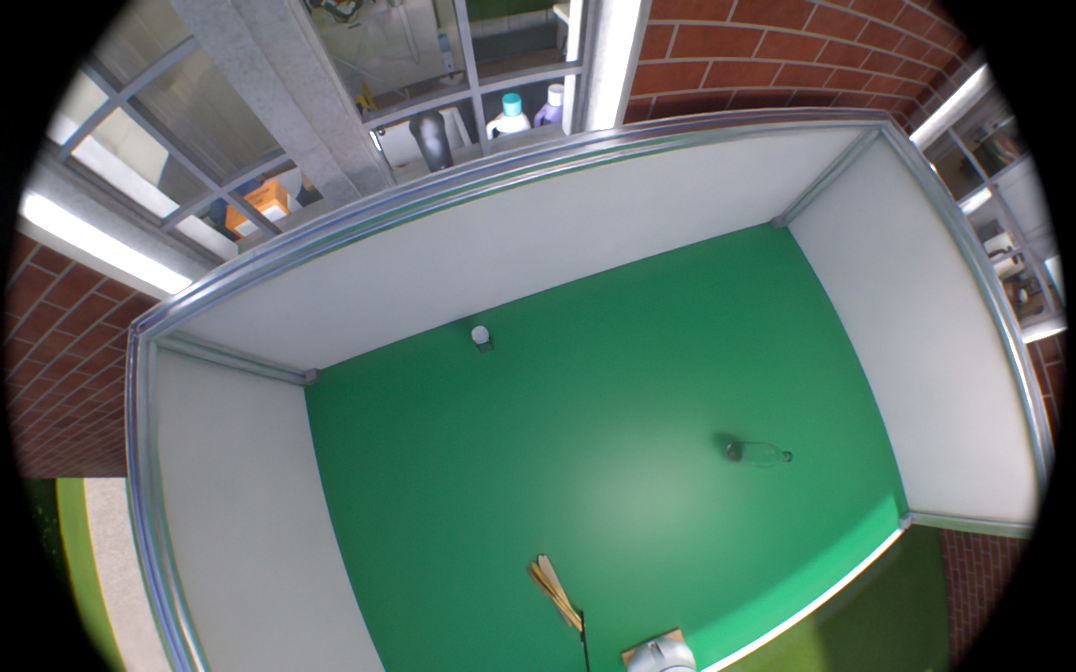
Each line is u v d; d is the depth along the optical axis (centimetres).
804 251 103.7
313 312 65.1
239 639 37.8
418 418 90.4
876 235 73.3
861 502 79.3
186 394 49.8
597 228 76.0
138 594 133.9
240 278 41.4
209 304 42.7
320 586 65.7
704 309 98.4
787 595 73.1
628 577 77.7
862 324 87.9
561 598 74.4
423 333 97.4
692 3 35.7
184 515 40.0
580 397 91.5
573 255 85.3
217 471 51.6
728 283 100.9
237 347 63.8
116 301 42.5
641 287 100.7
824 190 85.5
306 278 54.2
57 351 39.7
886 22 36.3
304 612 56.5
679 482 84.4
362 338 86.2
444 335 97.2
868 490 80.2
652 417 89.6
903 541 143.6
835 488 81.4
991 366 45.9
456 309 91.4
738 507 81.8
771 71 51.3
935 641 113.8
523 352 95.4
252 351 68.3
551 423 89.7
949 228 50.2
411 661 70.8
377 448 88.1
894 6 31.8
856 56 47.0
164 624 26.0
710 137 50.1
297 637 50.6
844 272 89.5
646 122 47.6
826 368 92.3
